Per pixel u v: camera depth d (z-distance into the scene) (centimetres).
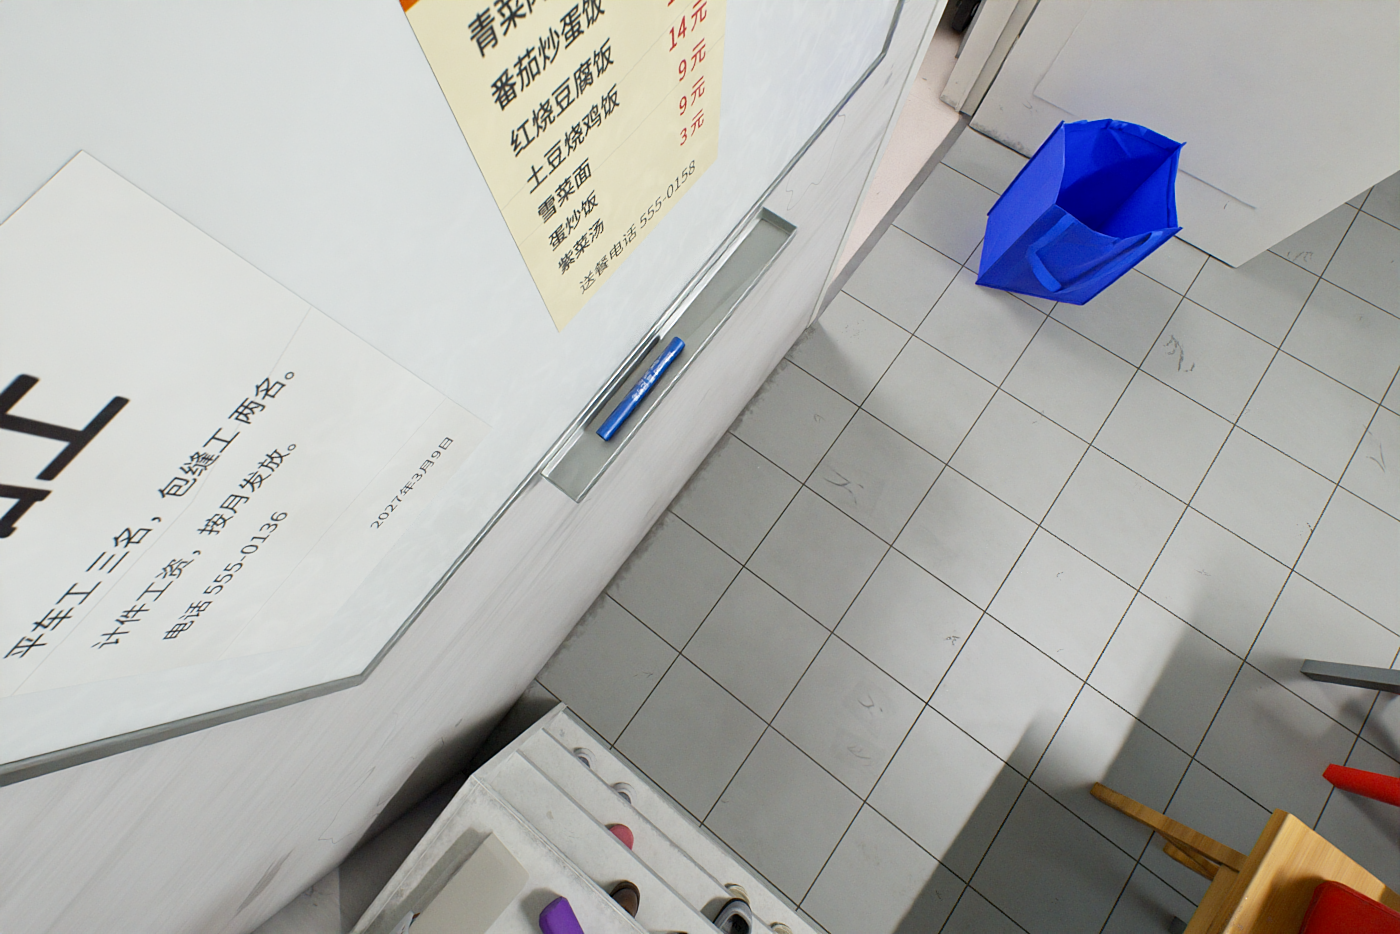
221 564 29.2
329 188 21.8
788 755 146.8
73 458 20.1
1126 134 148.5
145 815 40.1
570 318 43.9
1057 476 161.3
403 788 103.5
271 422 26.3
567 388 51.7
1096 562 155.2
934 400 168.3
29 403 18.0
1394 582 150.8
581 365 51.1
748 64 42.8
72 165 15.4
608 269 44.2
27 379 17.6
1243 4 126.6
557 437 57.0
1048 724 146.0
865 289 178.0
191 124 17.1
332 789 70.6
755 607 156.1
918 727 147.1
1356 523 154.8
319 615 40.1
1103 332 171.2
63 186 15.6
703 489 164.7
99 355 18.8
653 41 32.1
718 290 63.7
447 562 53.3
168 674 31.1
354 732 64.6
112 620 25.7
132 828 39.7
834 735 147.5
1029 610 152.9
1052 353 170.3
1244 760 142.2
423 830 120.5
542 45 25.9
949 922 136.5
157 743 36.2
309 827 72.2
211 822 49.1
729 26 37.6
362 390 29.9
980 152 188.3
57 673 25.0
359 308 26.6
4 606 21.3
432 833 90.3
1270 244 162.4
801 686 150.7
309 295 24.0
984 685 148.9
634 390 59.4
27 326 16.8
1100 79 155.4
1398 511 155.1
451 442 40.6
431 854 89.6
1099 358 169.3
